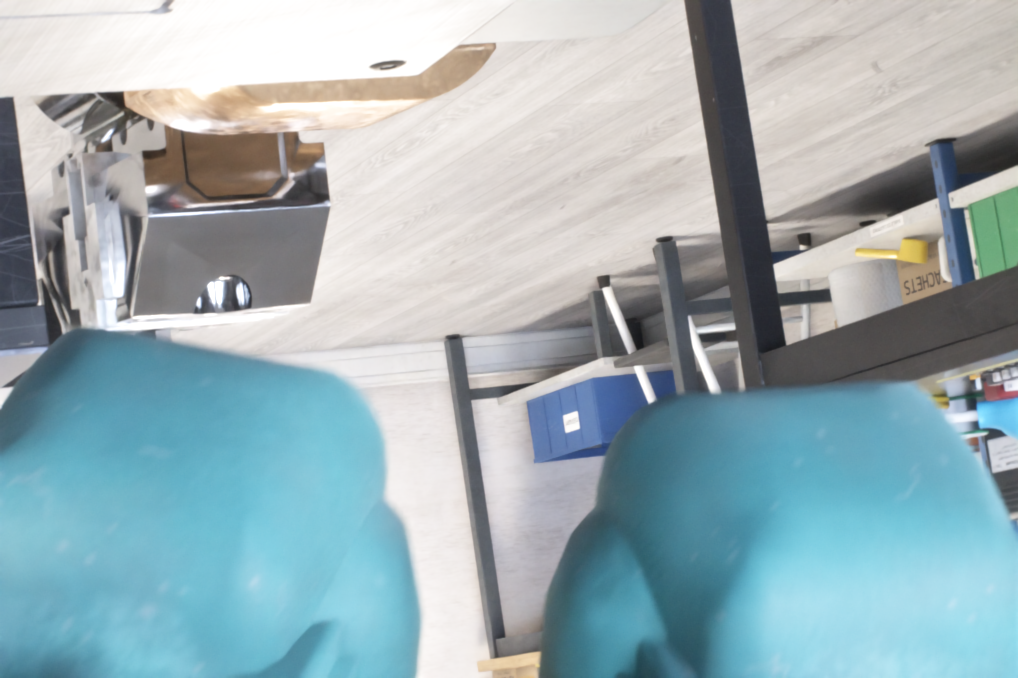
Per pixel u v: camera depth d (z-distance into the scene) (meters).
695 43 2.256
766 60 4.347
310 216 2.367
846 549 0.104
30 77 0.351
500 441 7.349
